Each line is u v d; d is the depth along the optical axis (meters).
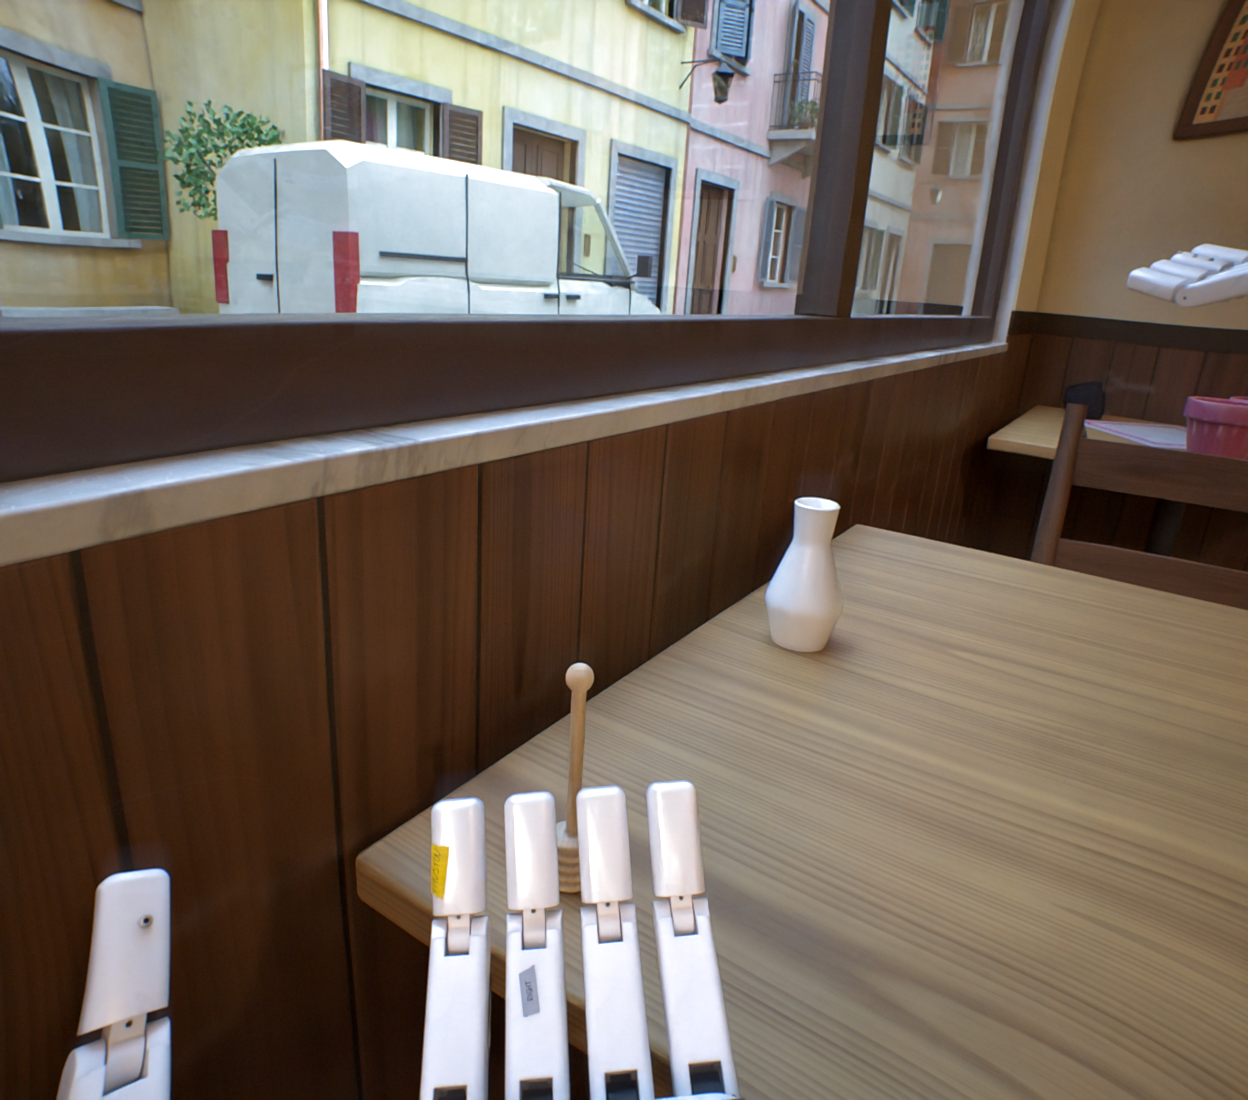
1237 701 0.576
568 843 0.353
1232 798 0.458
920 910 0.361
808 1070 0.281
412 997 0.531
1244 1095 0.295
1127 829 0.424
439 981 0.198
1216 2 1.926
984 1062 0.288
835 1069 0.282
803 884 0.374
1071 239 2.169
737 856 0.390
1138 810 0.441
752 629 0.648
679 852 0.215
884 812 0.430
